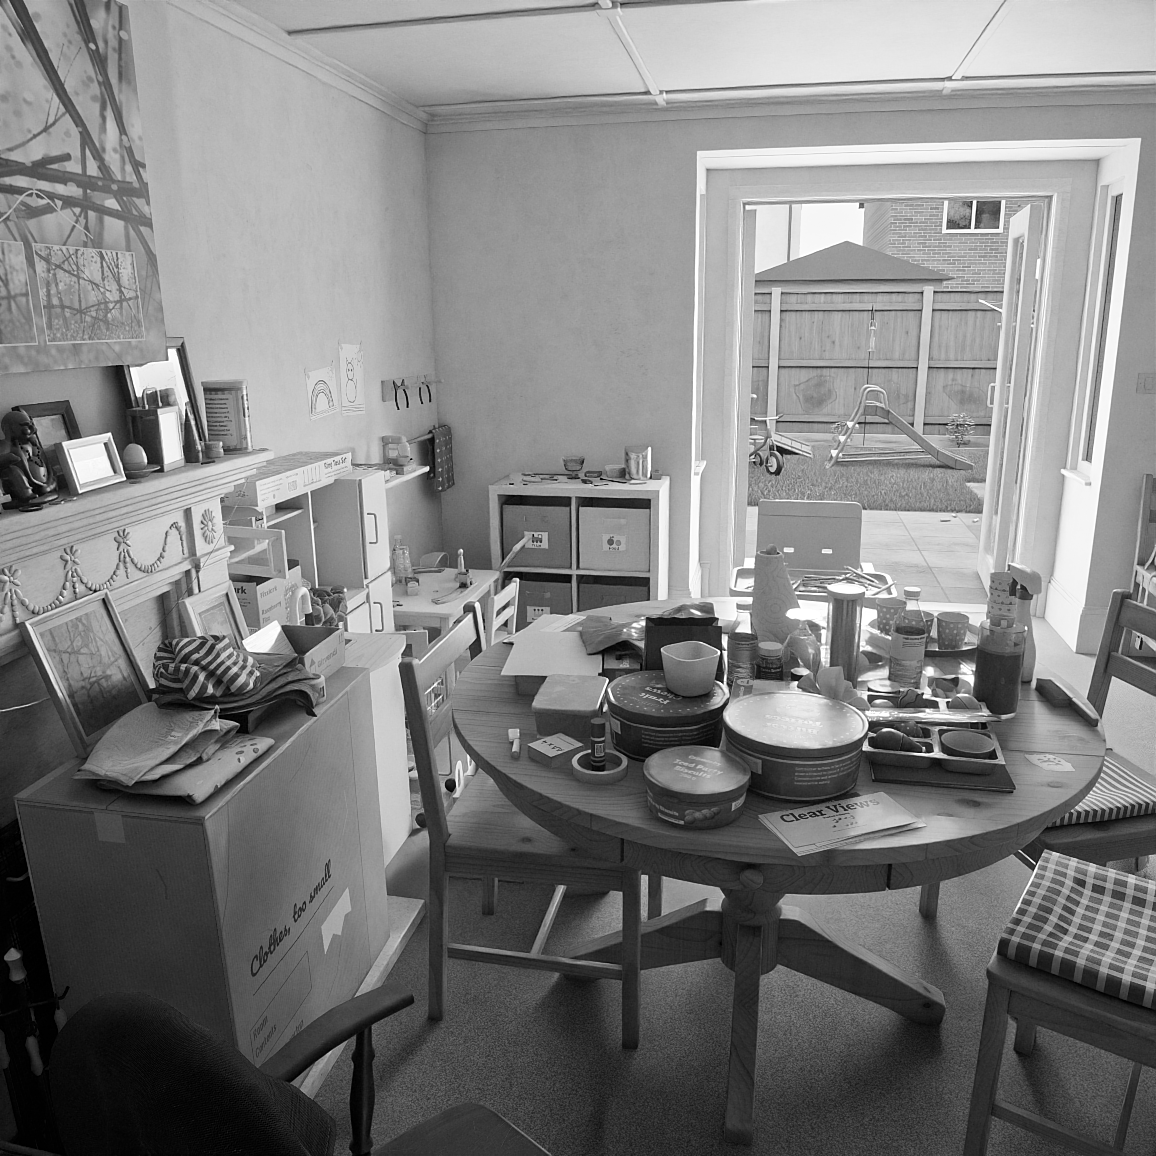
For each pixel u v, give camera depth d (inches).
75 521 63.67
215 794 60.31
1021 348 183.62
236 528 93.52
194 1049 28.14
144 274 75.52
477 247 172.45
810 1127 69.41
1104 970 57.62
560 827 61.67
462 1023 80.63
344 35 117.40
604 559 167.37
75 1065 32.85
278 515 111.72
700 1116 70.63
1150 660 164.07
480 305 175.12
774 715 60.15
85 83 67.93
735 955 80.15
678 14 111.11
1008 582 77.51
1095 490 163.26
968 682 72.02
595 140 163.42
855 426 370.95
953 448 421.24
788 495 317.76
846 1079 73.88
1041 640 175.24
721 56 129.23
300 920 70.93
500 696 73.83
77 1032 33.33
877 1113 70.51
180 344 82.87
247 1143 25.94
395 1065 75.94
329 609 111.36
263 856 65.03
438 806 75.31
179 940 60.64
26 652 65.68
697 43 123.03
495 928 93.55
